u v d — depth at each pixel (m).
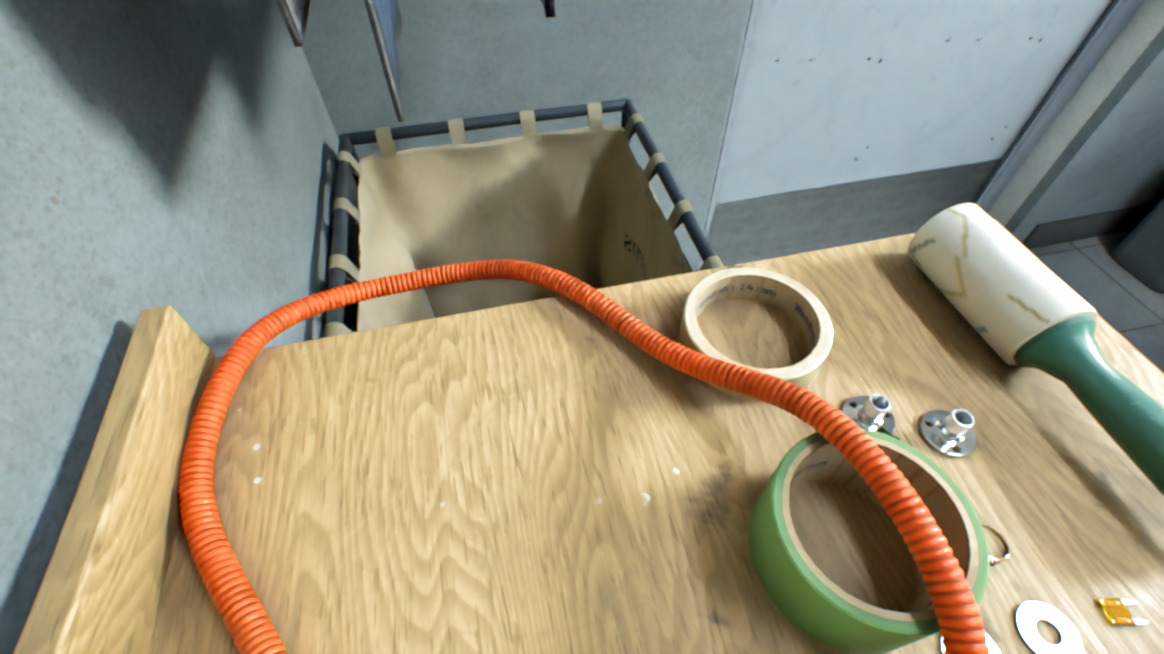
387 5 0.387
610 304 0.363
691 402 0.338
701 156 1.142
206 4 0.516
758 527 0.270
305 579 0.272
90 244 0.308
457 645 0.256
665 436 0.324
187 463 0.292
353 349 0.359
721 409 0.335
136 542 0.256
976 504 0.301
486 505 0.297
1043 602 0.271
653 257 0.892
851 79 1.226
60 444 0.264
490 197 0.965
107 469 0.254
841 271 0.410
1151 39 1.251
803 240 1.608
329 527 0.288
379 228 0.850
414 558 0.279
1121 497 0.305
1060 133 1.461
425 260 0.996
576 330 0.372
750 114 1.231
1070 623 0.265
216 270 0.438
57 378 0.269
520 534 0.287
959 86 1.317
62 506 0.259
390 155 0.842
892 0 1.107
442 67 0.880
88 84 0.333
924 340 0.371
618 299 0.389
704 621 0.263
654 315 0.381
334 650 0.254
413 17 0.815
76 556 0.231
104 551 0.238
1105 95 1.350
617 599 0.269
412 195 0.902
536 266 0.397
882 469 0.240
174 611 0.263
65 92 0.313
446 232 0.984
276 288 0.551
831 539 0.288
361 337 0.365
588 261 1.074
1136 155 1.501
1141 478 0.312
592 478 0.307
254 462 0.310
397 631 0.259
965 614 0.209
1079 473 0.313
